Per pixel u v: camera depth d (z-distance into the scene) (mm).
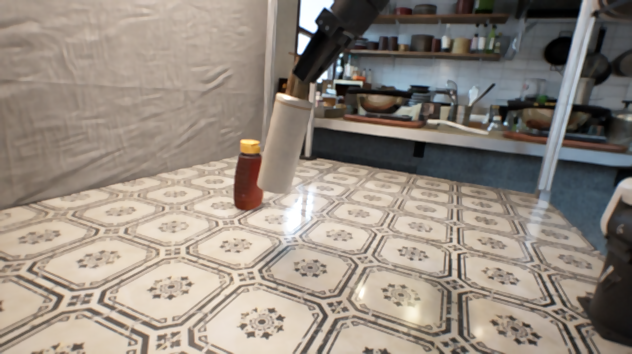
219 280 435
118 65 745
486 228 707
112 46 725
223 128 1125
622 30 2838
